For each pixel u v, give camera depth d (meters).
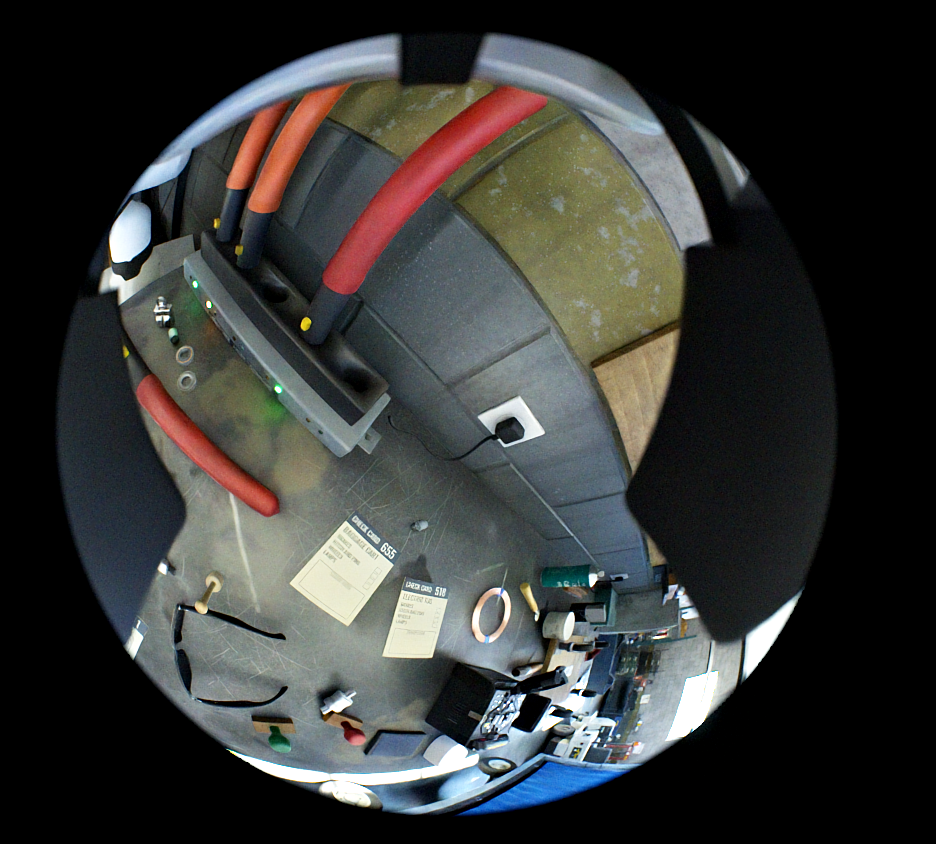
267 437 0.262
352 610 0.249
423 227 0.227
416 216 0.218
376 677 0.210
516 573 0.514
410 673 0.245
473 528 0.469
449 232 0.225
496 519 0.529
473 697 0.216
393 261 0.270
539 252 0.210
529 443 0.414
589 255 0.189
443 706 0.214
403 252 0.258
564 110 0.066
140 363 0.109
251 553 0.194
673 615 0.620
